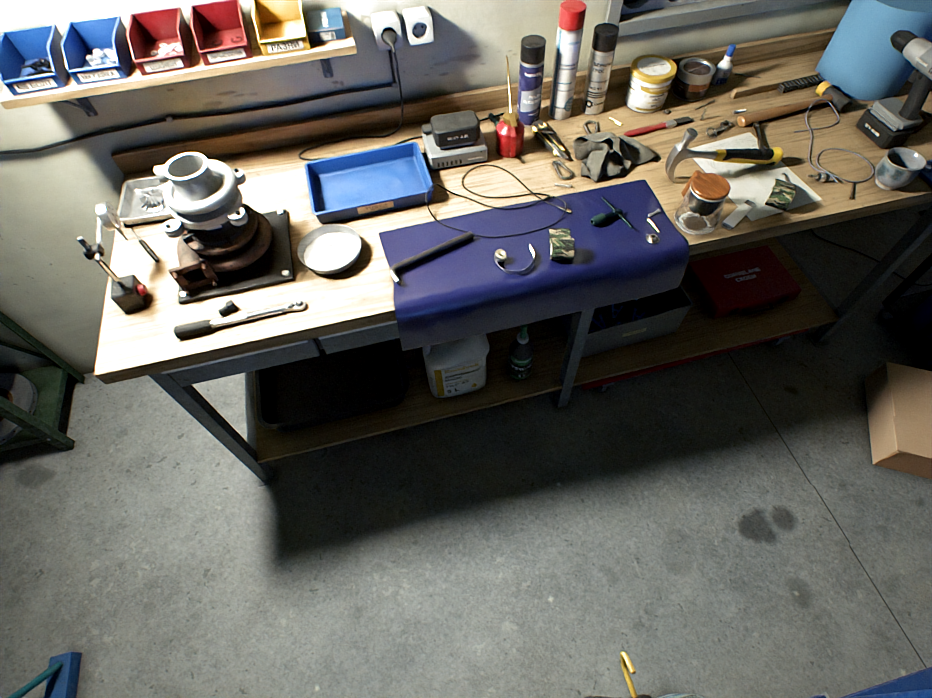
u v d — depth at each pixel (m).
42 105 1.291
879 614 1.593
